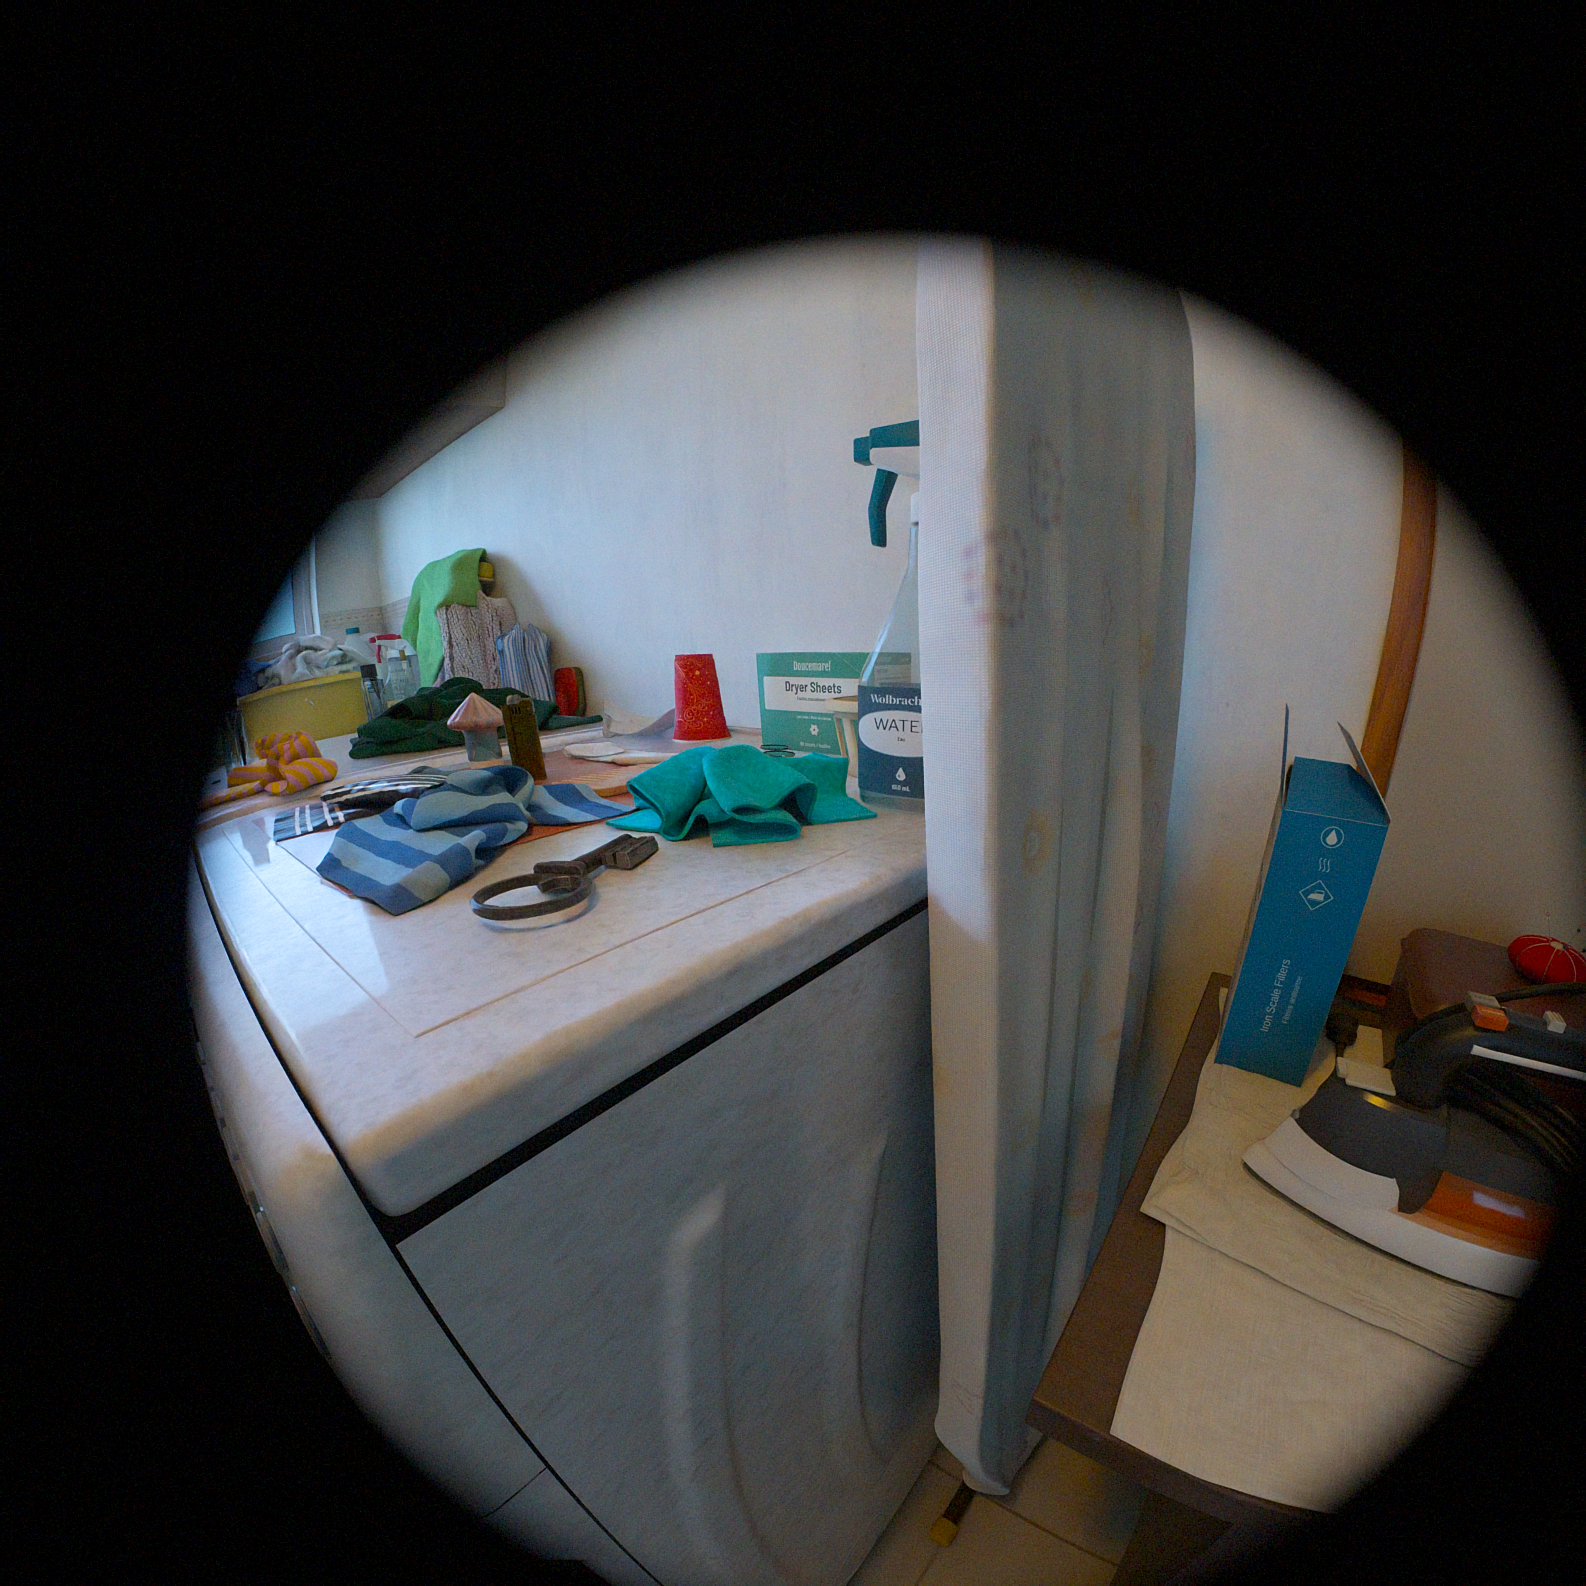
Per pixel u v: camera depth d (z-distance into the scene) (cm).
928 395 24.8
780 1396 39.7
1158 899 73.0
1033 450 26.3
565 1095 20.7
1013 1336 56.2
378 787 48.9
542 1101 19.9
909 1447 72.8
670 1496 31.4
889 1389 59.2
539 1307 21.5
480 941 26.6
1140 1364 30.2
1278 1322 31.8
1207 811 73.0
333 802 50.3
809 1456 46.7
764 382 81.3
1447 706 53.1
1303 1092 49.6
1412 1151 33.1
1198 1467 25.3
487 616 127.2
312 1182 14.4
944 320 22.6
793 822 39.8
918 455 37.5
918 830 43.2
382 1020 20.8
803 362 77.2
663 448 95.2
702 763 42.6
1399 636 54.5
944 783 31.0
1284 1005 48.5
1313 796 43.1
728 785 39.7
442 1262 17.9
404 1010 21.3
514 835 39.5
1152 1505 60.8
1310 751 64.5
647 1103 24.1
